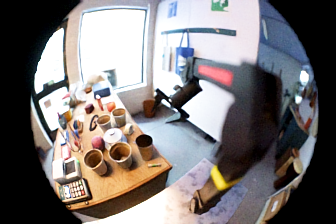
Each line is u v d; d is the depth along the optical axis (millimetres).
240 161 108
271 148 1499
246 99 90
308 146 502
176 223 218
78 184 205
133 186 303
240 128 99
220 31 781
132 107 2062
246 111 90
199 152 1518
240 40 691
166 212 258
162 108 2470
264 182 925
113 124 573
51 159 713
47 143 795
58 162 200
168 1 1025
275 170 1017
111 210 297
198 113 1428
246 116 90
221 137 135
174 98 361
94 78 969
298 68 1570
